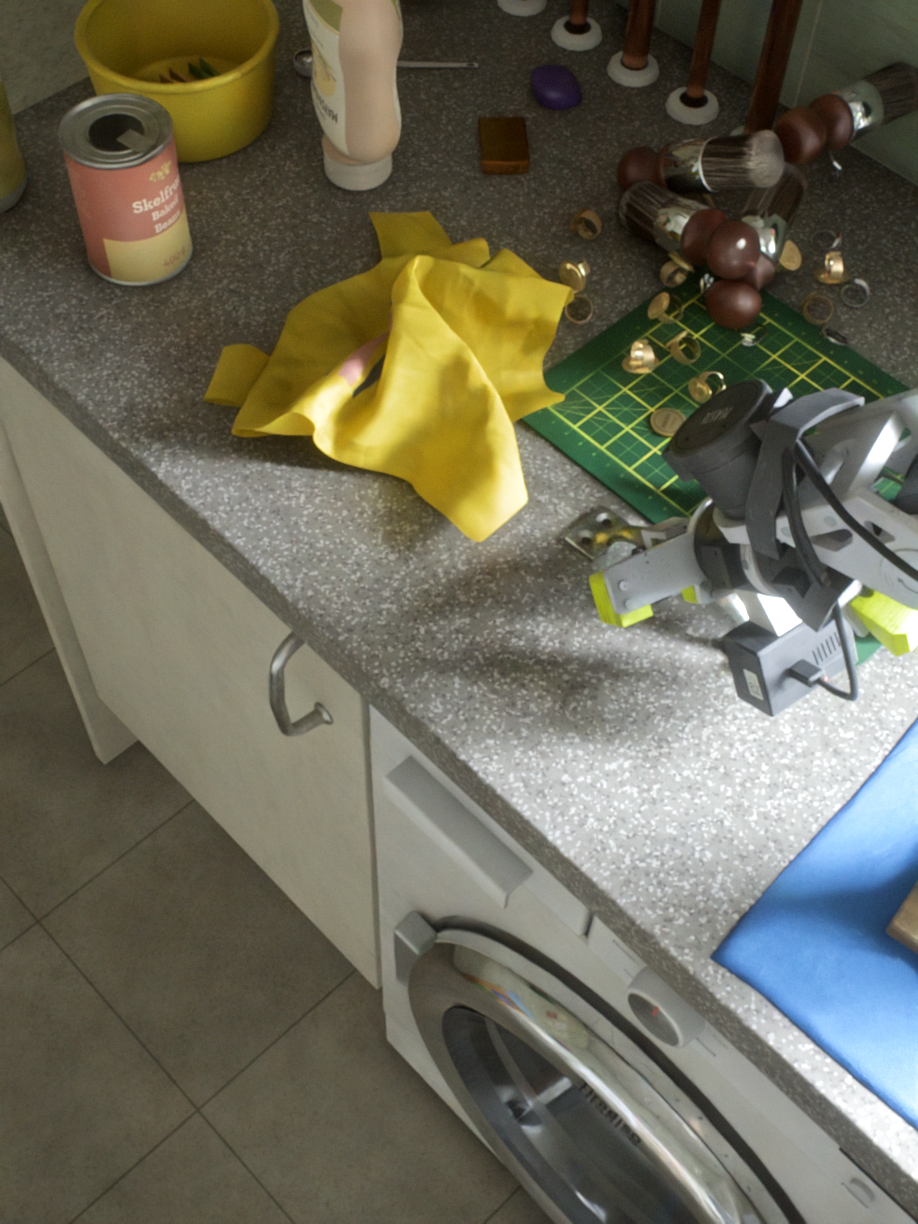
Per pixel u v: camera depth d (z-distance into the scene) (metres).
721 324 1.045
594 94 1.203
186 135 1.114
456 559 0.937
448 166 1.148
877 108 1.065
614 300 1.071
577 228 1.106
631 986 0.910
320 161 1.148
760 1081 0.894
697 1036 0.928
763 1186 0.989
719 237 1.003
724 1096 0.966
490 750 0.861
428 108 1.187
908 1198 0.749
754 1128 0.960
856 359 1.040
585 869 0.821
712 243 1.006
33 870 1.786
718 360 1.036
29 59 1.862
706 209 1.031
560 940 1.026
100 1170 1.594
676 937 0.800
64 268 1.075
